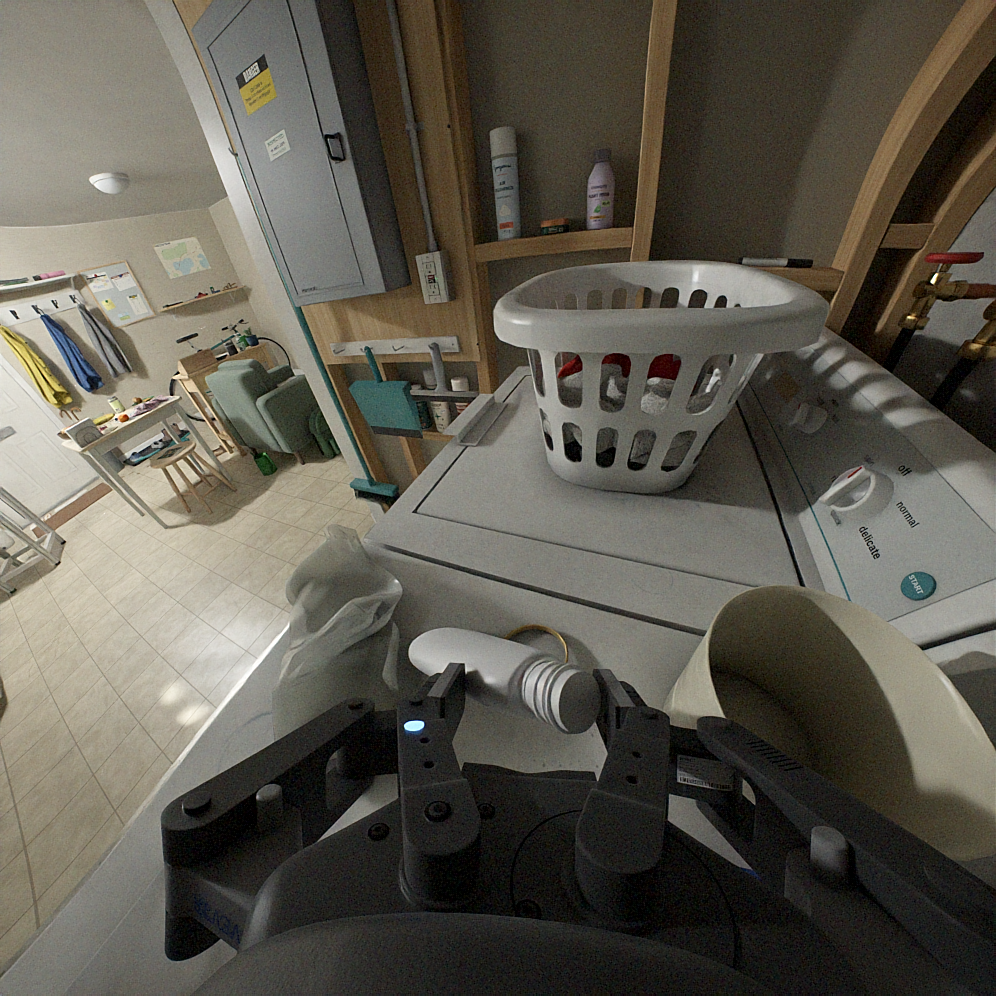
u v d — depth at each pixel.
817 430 0.377
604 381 0.423
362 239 0.686
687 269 0.499
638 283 0.546
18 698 1.176
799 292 0.254
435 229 0.719
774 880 0.052
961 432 0.231
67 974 0.151
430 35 0.471
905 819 0.111
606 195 0.579
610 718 0.102
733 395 0.350
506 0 0.453
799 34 0.376
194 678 1.218
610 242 0.624
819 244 0.528
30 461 2.423
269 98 0.533
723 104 0.455
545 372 0.342
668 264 0.513
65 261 2.335
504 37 0.490
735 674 0.243
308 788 0.067
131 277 2.840
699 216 0.582
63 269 2.338
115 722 1.085
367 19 0.477
